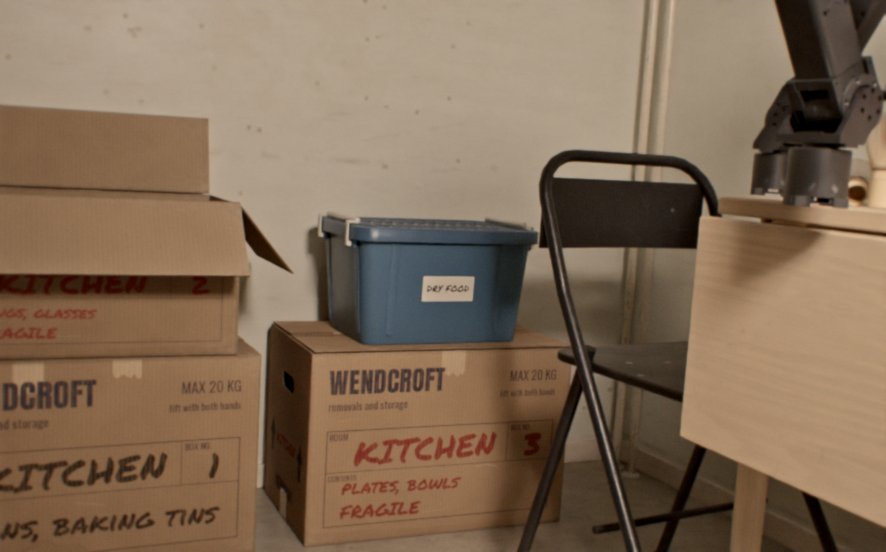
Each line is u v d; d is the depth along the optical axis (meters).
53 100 1.996
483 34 2.346
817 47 0.983
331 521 1.966
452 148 2.356
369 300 1.967
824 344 1.067
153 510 1.819
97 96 2.028
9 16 1.943
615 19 2.481
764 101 2.179
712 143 2.335
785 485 2.123
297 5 2.163
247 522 1.897
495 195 2.419
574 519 2.193
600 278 2.574
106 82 2.031
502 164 2.415
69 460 1.745
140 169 2.035
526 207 2.458
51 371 1.710
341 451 1.952
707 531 2.168
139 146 2.039
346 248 2.033
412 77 2.291
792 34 0.999
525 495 2.128
